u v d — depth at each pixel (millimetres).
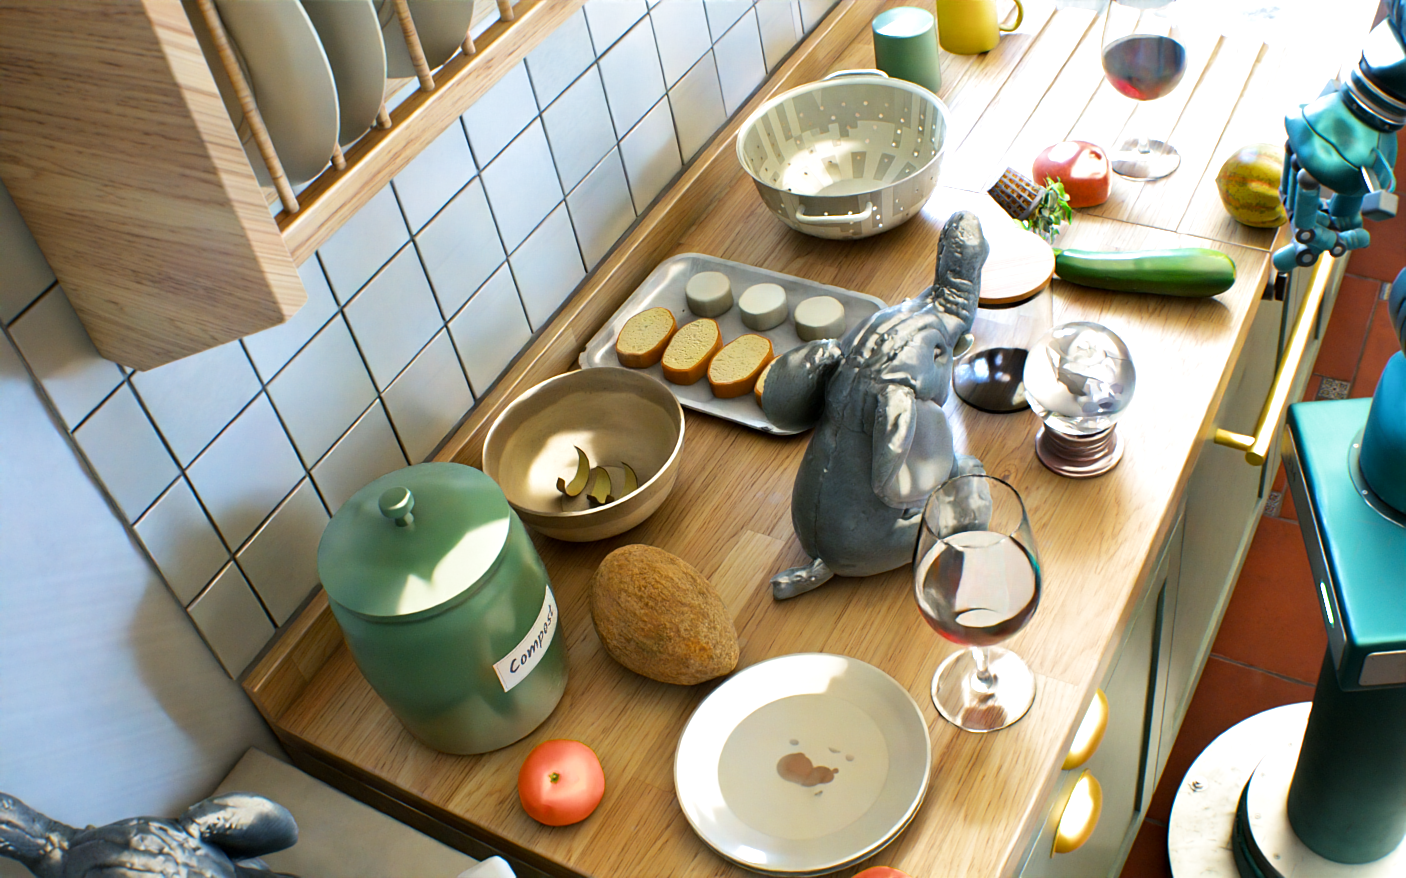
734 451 1376
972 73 1787
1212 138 1599
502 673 1107
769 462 1357
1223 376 1340
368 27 807
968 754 1095
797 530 1224
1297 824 1764
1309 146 1060
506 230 1388
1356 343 2581
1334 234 1104
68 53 736
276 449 1188
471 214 1335
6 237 907
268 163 821
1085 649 1143
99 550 1057
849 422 1149
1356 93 1035
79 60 735
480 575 1056
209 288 837
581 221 1494
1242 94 1662
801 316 1455
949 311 1154
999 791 1066
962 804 1064
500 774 1159
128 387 1035
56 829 937
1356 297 2668
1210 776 1968
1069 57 1779
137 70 712
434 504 1094
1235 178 1429
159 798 1171
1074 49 1790
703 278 1529
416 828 1233
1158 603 1525
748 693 1150
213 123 729
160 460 1078
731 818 1073
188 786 1199
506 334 1430
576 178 1466
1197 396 1317
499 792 1147
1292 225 1108
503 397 1417
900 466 1106
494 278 1390
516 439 1358
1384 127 1034
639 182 1570
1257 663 2139
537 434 1375
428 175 1269
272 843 991
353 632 1078
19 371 955
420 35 922
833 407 1156
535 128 1386
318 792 1188
